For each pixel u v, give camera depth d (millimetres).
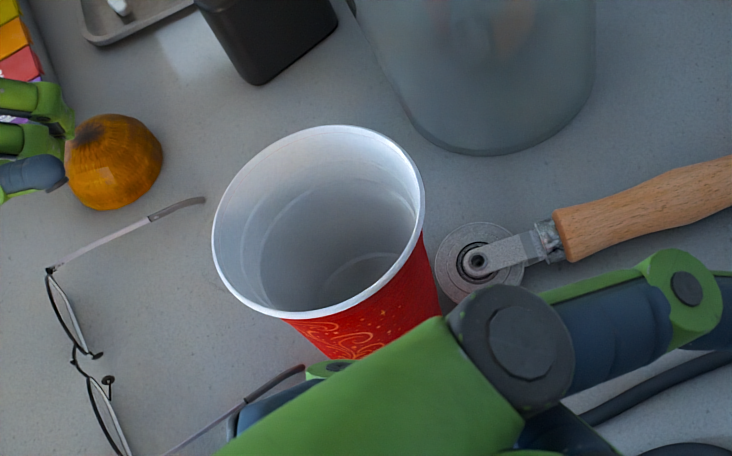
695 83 422
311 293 379
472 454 116
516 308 135
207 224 463
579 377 142
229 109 501
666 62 433
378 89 477
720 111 410
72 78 555
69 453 416
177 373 422
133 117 521
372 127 465
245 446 111
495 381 128
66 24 584
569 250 376
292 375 404
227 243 322
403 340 131
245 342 420
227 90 510
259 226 340
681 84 424
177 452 400
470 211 421
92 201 482
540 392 131
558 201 410
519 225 410
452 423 116
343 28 508
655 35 443
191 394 414
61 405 431
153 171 486
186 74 526
